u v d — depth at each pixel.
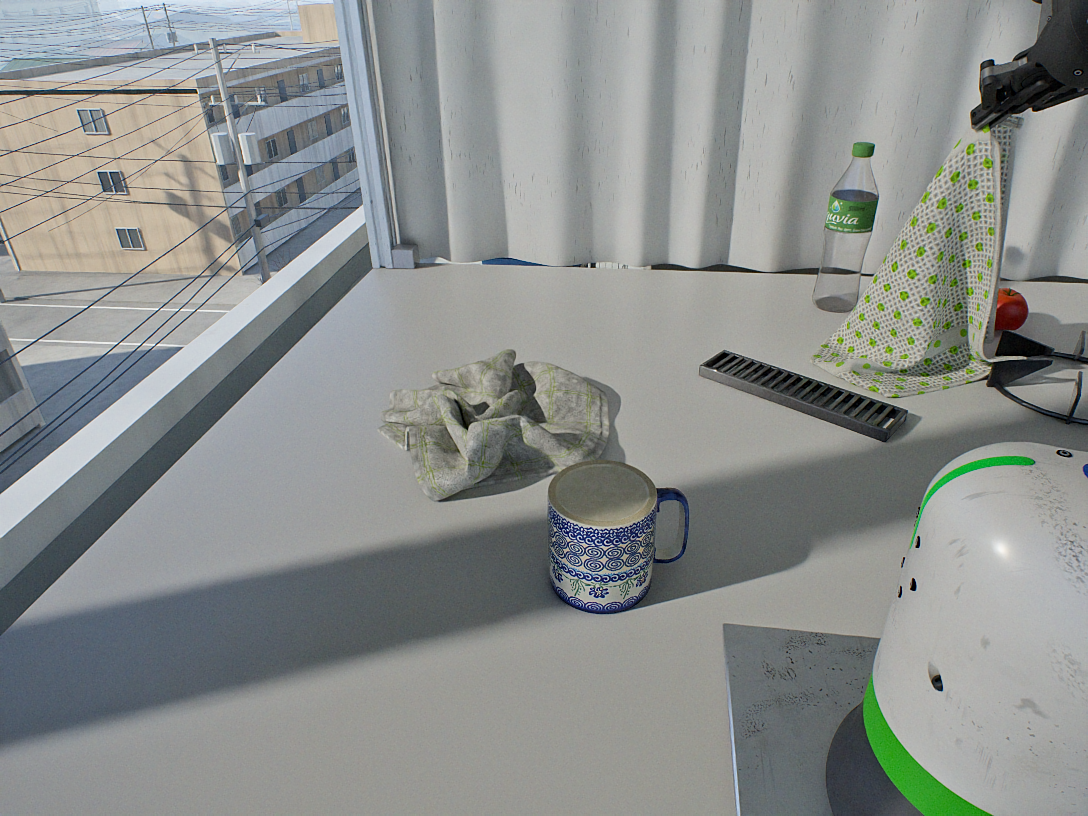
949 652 0.335
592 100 1.191
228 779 0.481
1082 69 0.644
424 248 1.366
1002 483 0.322
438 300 1.193
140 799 0.470
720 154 1.205
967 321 0.916
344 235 3.333
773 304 1.148
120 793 0.474
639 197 1.246
